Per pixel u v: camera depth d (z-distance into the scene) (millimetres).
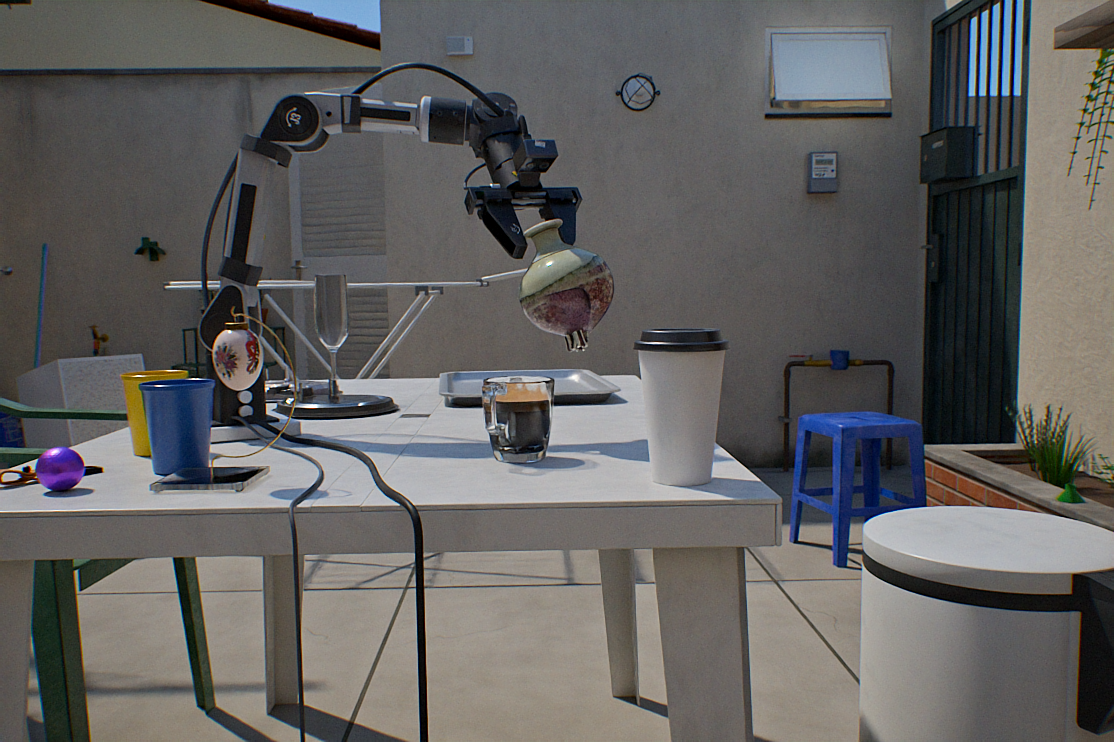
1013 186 3771
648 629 2532
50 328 6371
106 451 1163
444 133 1257
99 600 2828
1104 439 3150
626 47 4505
